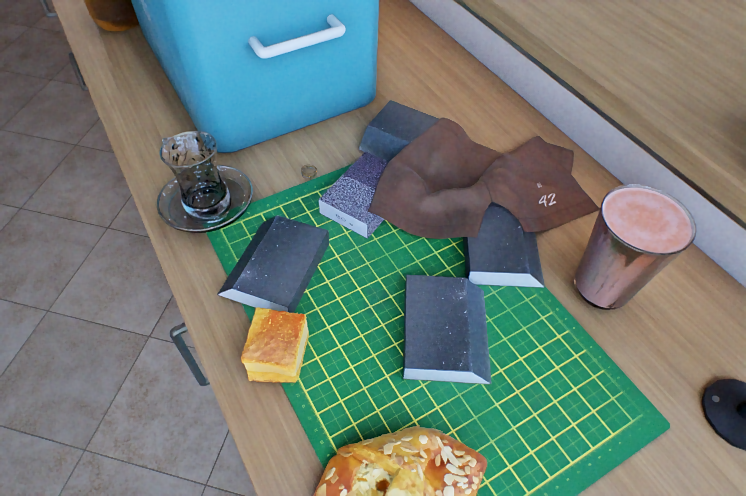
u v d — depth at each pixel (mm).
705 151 510
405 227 620
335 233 628
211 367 526
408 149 681
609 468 473
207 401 1425
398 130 703
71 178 1909
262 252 578
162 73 813
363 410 500
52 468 1314
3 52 2363
